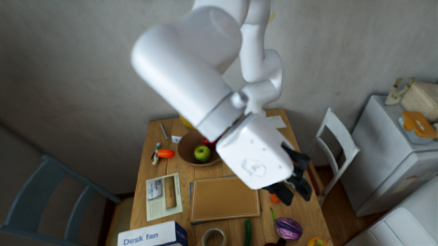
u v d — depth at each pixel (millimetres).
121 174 1230
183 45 181
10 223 507
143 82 781
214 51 209
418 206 738
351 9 731
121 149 1055
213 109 235
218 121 222
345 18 759
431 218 719
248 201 782
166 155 817
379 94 1204
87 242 1119
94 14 540
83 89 722
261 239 723
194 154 859
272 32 752
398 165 1078
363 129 1329
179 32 179
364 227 1648
